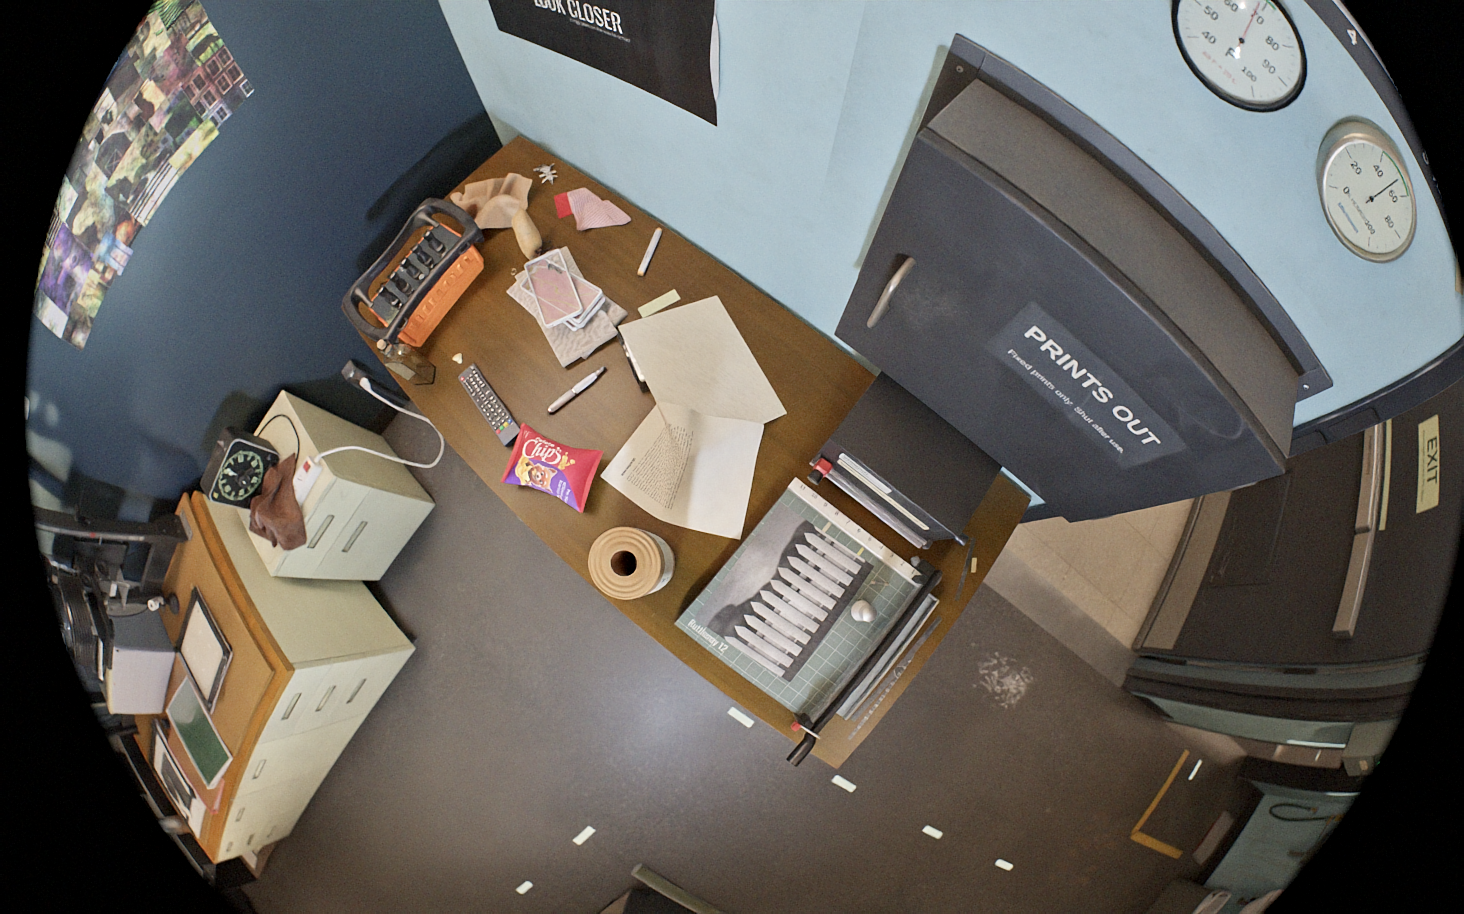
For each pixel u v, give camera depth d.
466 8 0.793
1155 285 0.335
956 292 0.485
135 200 0.416
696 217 1.008
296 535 1.007
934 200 0.408
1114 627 1.571
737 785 1.410
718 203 0.910
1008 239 0.384
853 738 0.828
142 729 0.544
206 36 0.357
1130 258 0.340
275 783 0.853
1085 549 1.659
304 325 1.111
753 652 0.845
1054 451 0.569
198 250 0.665
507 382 0.999
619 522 0.931
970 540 0.940
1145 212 0.358
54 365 0.286
